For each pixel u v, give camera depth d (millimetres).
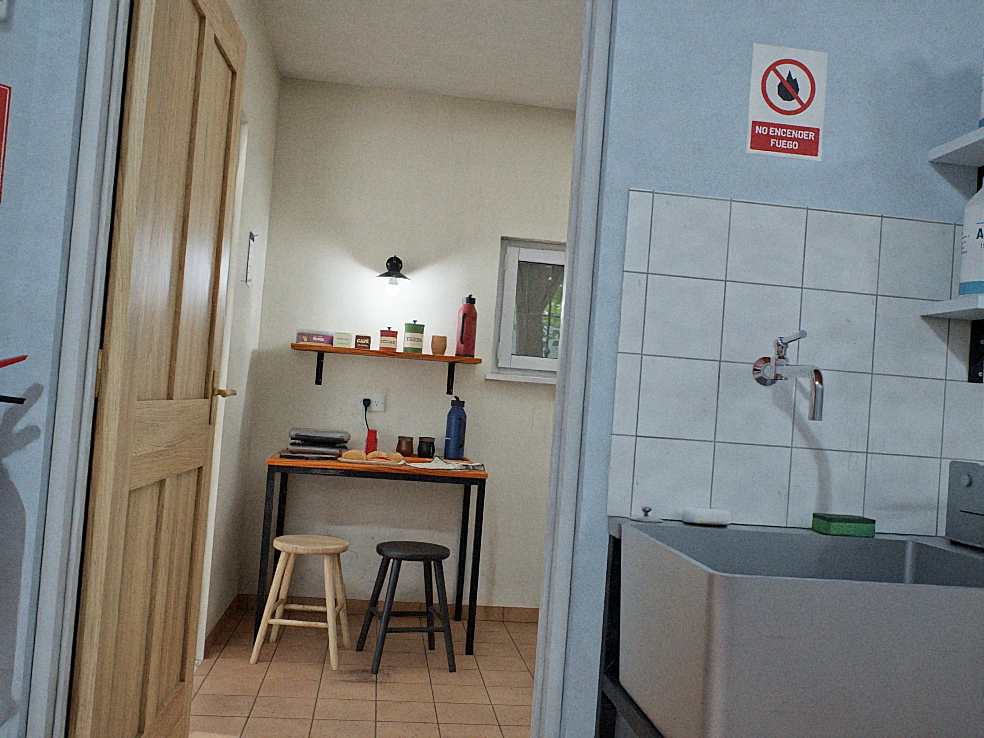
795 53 1748
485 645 3959
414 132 4414
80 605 1715
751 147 1733
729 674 1153
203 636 3463
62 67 1584
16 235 1566
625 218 1701
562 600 1707
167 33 1849
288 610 4289
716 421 1705
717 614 1158
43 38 1581
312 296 4338
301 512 4310
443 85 4295
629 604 1522
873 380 1745
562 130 4504
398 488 4368
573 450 1716
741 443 1710
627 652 1524
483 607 4401
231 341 3537
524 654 3864
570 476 1714
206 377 2493
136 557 1969
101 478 1724
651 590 1405
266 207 4209
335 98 4372
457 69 4071
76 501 1646
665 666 1325
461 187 4436
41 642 1594
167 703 2296
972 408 1769
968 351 1770
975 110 1792
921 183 1774
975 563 1494
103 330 1915
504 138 4467
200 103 2154
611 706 1640
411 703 3147
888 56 1772
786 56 1745
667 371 1696
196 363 2374
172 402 2113
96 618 1717
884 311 1751
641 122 1709
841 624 1168
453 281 4422
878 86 1768
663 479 1691
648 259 1696
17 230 1567
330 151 4363
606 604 1653
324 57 4047
